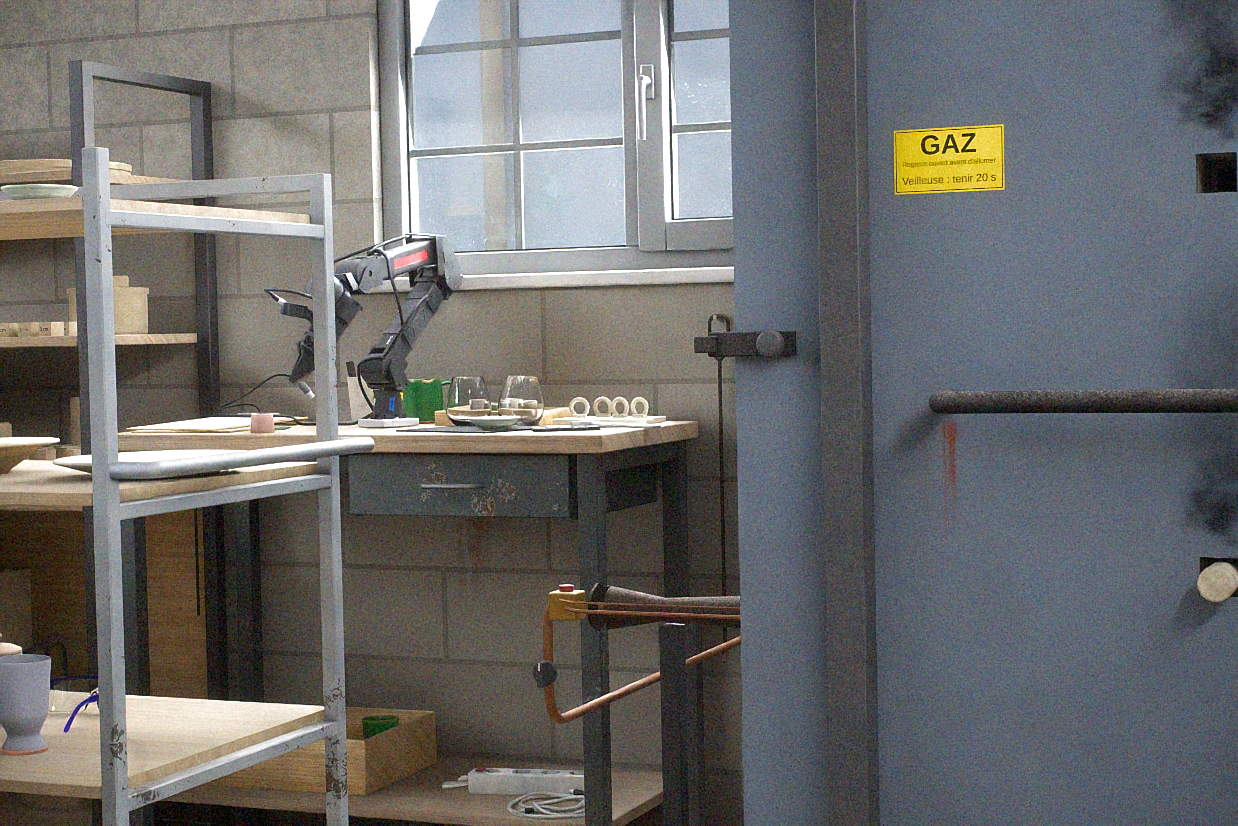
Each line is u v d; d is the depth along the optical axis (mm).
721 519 4170
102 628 2573
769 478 2507
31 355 4854
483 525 4410
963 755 2428
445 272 4286
